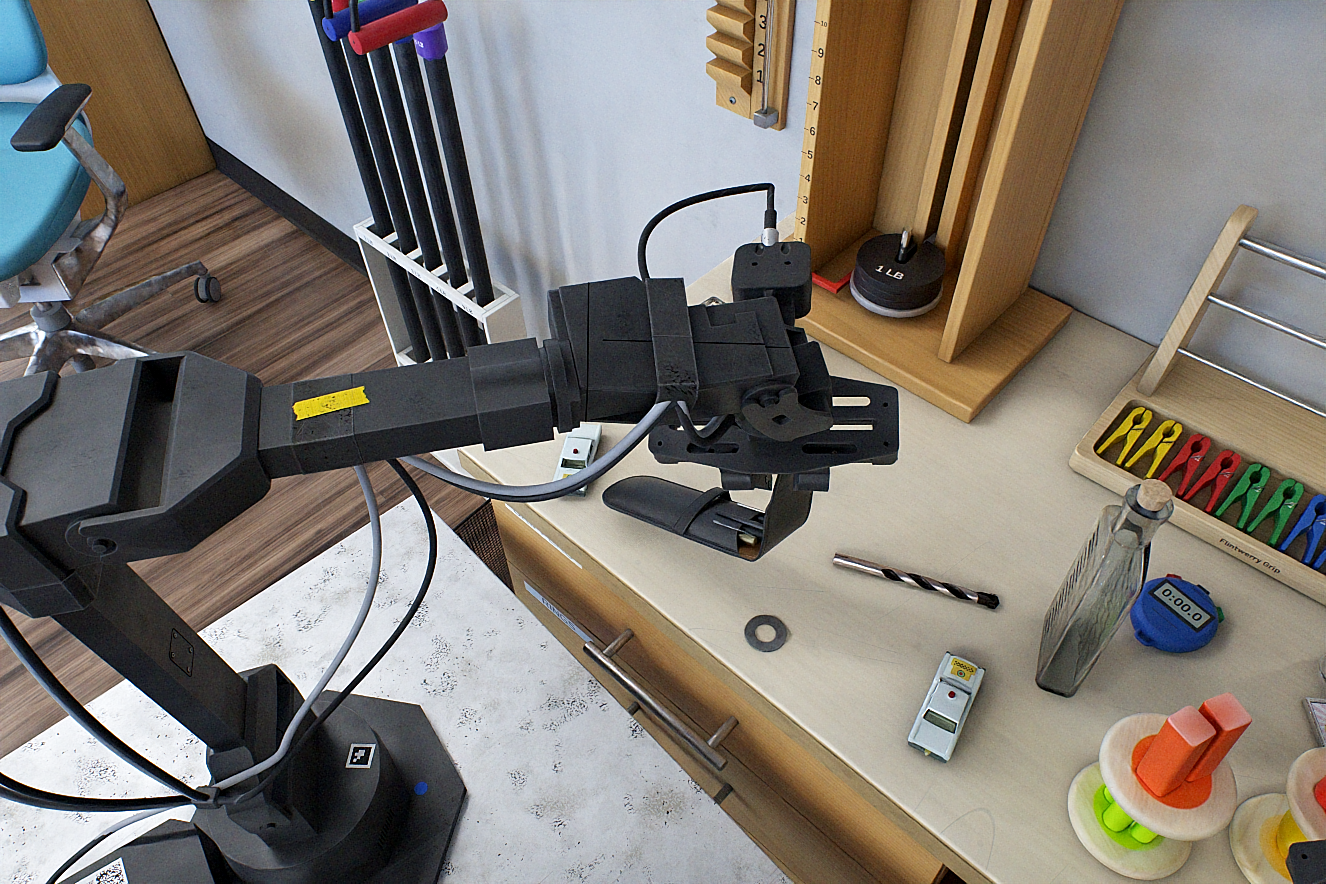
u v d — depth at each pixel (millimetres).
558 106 1443
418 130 1455
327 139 2121
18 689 1656
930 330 952
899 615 756
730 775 909
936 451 871
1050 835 639
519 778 755
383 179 1640
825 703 707
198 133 2687
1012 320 959
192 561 1831
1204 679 712
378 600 871
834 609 761
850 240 1042
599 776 755
